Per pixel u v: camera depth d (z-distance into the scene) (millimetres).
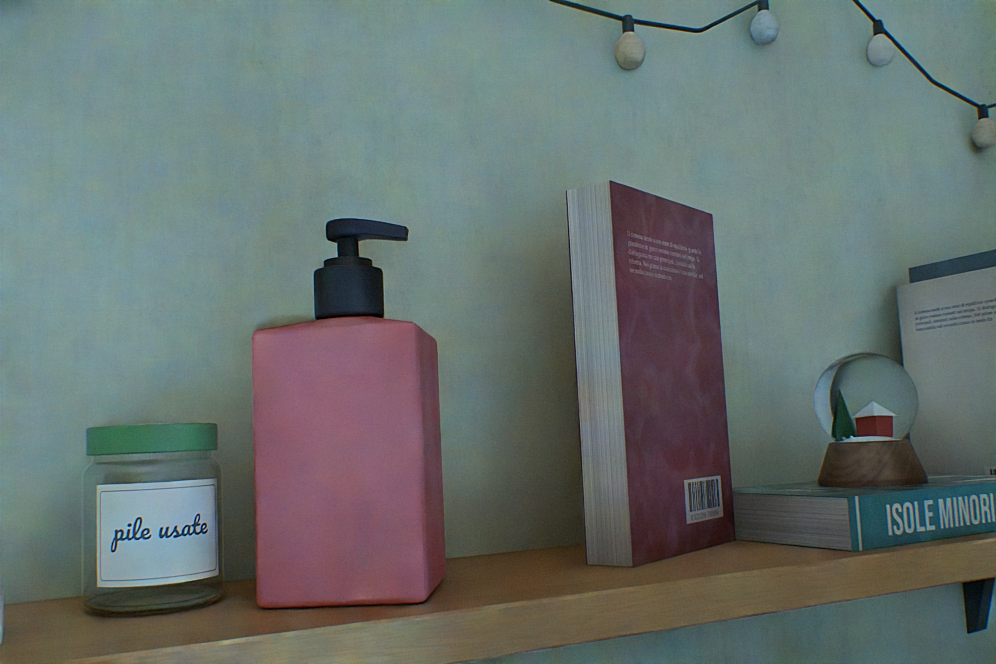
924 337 731
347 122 593
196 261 543
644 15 705
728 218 717
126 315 523
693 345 589
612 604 440
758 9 739
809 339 739
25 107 513
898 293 753
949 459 710
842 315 757
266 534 431
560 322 643
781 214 741
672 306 573
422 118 616
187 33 556
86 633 391
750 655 679
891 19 823
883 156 799
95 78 530
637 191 555
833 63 786
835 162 773
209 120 555
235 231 555
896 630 743
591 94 676
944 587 771
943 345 716
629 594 444
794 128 758
